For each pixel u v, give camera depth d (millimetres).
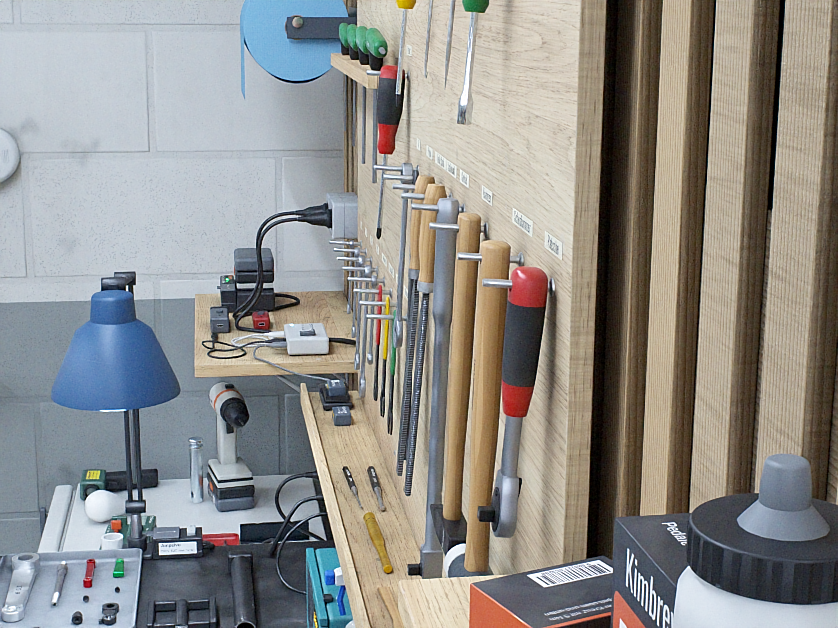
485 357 1115
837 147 661
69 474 3021
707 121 849
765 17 741
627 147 962
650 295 920
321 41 2466
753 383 784
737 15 759
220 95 2895
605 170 1044
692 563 507
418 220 1479
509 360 1016
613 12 1020
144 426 3022
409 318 1521
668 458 893
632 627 686
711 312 810
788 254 701
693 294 872
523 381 1015
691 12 833
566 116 968
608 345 1019
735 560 488
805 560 479
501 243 1103
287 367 2408
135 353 1873
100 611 2152
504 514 1035
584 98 941
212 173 2927
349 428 2160
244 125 2915
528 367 1013
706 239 815
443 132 1461
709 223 809
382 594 1563
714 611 496
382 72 1678
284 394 3052
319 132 2939
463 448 1287
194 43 2865
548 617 758
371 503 1851
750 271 770
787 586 481
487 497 1144
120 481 2888
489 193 1232
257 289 2689
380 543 1691
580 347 978
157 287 2963
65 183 2889
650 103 939
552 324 1021
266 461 3077
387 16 1872
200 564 2335
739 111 760
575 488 1001
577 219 958
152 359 1890
